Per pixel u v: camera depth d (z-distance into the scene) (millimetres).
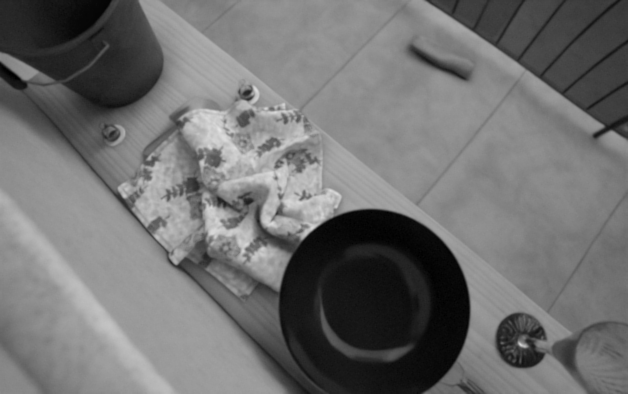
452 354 417
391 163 1450
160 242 536
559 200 1383
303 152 568
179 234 540
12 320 247
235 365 369
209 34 1662
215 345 375
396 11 1667
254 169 562
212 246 492
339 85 1562
